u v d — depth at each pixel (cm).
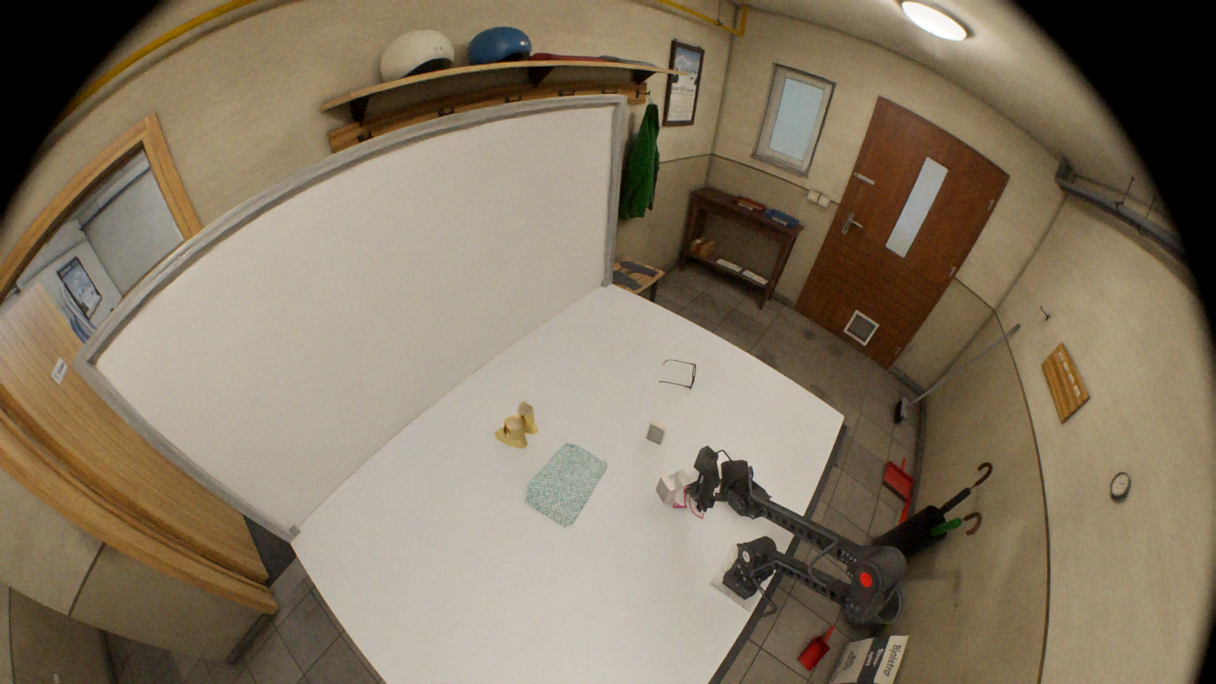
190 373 51.9
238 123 39.2
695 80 151.9
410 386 117.0
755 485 89.8
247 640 142.4
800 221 230.5
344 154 50.3
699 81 153.4
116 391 35.2
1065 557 55.2
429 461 119.1
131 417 40.4
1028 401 101.9
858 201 183.6
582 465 115.9
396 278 87.2
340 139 67.4
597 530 109.0
